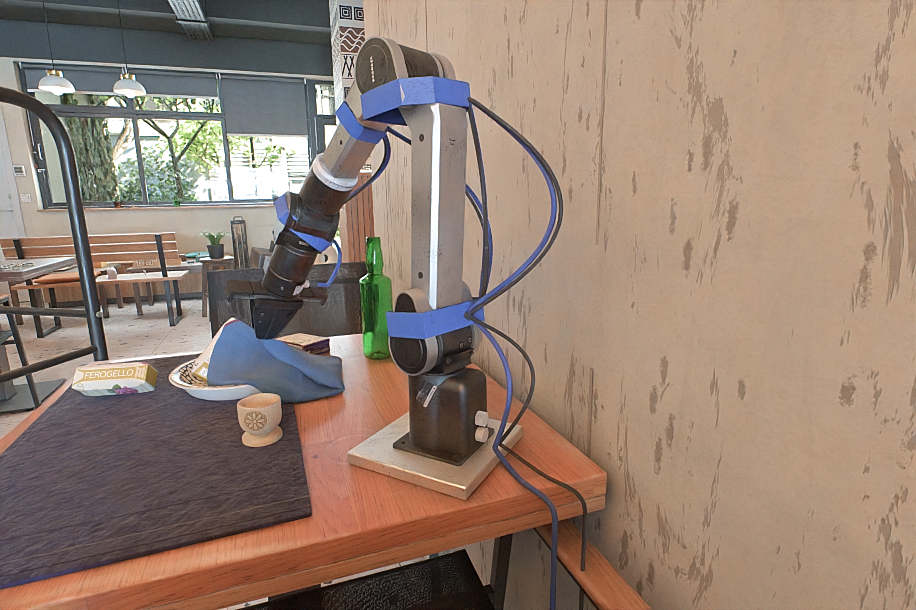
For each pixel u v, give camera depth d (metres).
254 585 0.415
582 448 0.588
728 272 0.373
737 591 0.389
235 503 0.475
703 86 0.379
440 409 0.533
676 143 0.410
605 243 0.513
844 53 0.284
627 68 0.458
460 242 0.527
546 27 0.584
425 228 0.500
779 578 0.352
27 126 5.122
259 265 0.748
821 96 0.298
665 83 0.416
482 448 0.552
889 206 0.269
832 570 0.315
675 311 0.428
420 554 0.465
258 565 0.412
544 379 0.663
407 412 0.650
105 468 0.541
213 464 0.547
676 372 0.432
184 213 5.704
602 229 0.516
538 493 0.480
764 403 0.353
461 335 0.542
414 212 0.506
